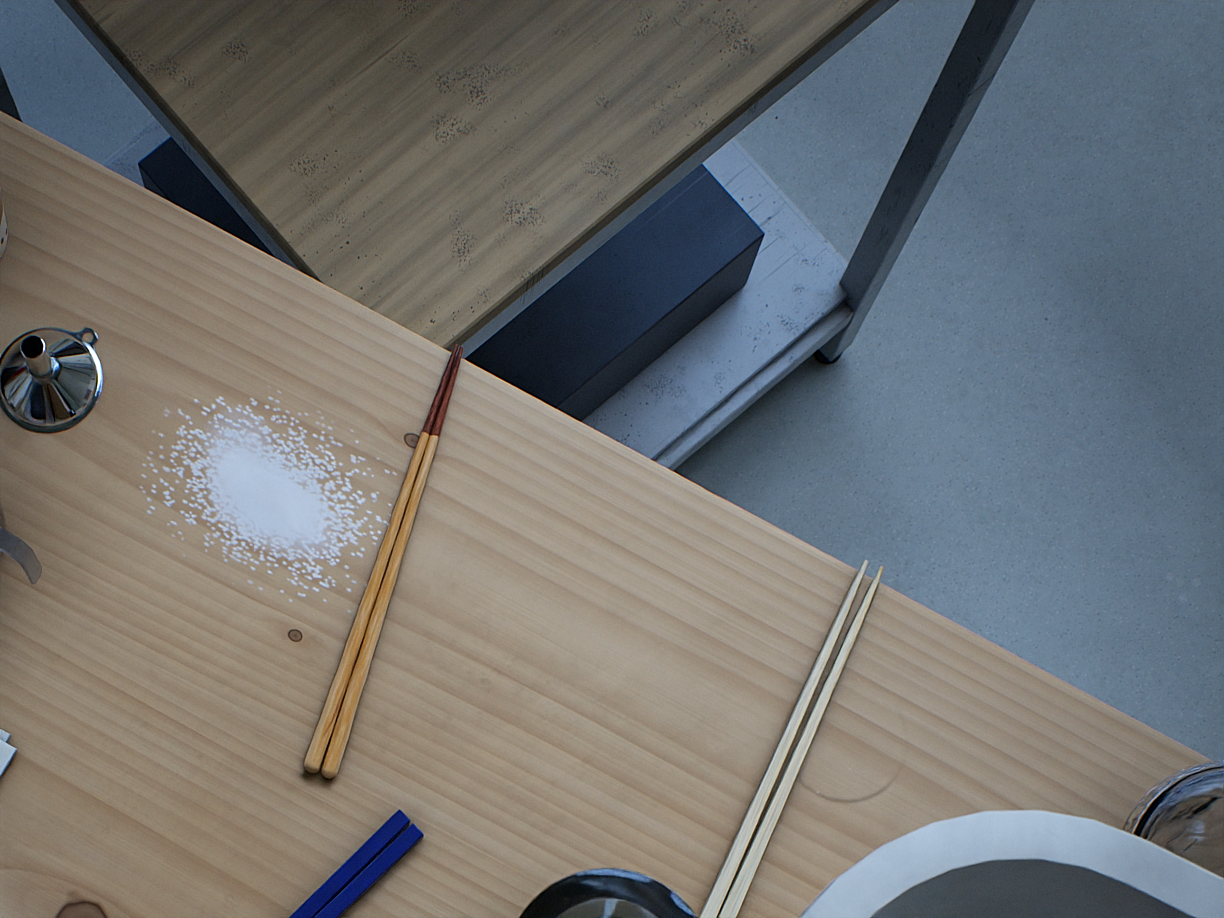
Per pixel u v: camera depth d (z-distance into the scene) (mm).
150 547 948
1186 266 1925
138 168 1785
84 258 966
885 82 1950
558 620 942
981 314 1920
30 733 937
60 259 966
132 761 935
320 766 931
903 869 684
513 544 947
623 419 1754
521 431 953
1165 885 683
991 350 1916
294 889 927
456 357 955
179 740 936
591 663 939
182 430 955
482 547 947
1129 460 1901
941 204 1934
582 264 1666
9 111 1583
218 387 957
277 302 962
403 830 930
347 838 930
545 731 935
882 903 683
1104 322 1918
